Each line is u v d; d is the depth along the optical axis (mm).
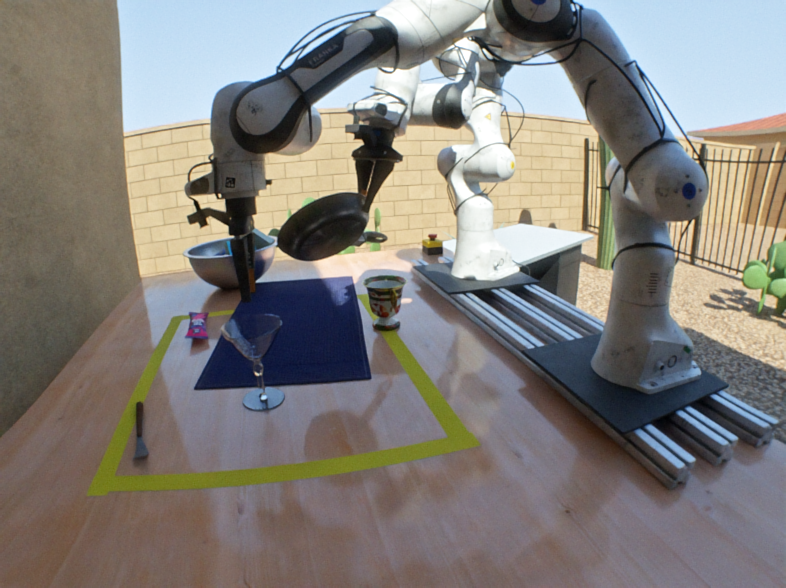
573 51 476
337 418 681
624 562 359
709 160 3981
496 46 545
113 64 1632
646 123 494
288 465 569
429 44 525
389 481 535
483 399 714
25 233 940
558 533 418
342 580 382
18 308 882
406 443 613
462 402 710
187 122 4592
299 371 831
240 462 572
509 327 915
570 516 440
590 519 428
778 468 451
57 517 426
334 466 567
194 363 874
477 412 678
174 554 397
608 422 547
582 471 513
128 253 1941
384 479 540
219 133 584
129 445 589
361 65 493
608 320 659
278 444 616
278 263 1688
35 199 998
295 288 1351
